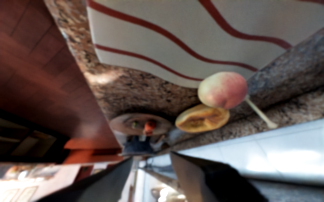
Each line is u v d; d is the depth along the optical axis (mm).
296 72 181
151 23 103
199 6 94
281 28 115
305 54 149
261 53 141
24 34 721
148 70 155
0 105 1468
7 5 590
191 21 103
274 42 129
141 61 140
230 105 143
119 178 73
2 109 1564
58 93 1315
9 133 1941
